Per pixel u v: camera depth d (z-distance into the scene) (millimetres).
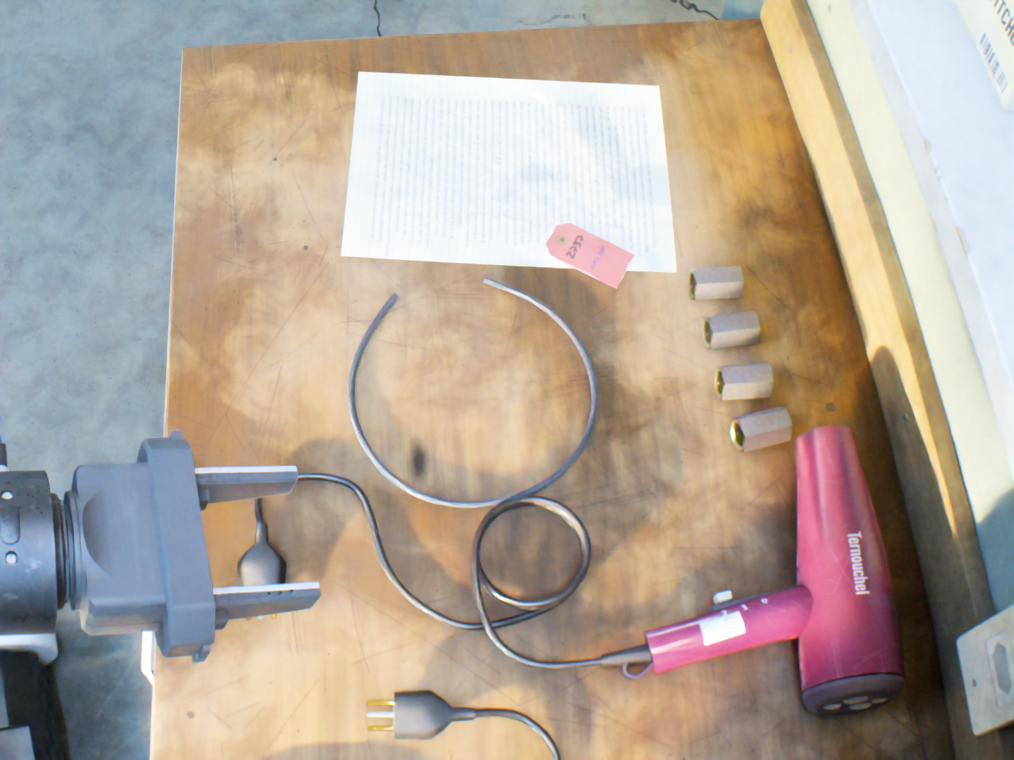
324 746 766
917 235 846
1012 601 661
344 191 1076
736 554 816
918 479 795
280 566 845
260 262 1037
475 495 878
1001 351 371
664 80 1117
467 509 872
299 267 1030
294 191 1082
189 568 572
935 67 457
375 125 1120
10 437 1884
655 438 888
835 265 964
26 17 2495
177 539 582
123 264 2080
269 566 841
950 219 413
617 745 738
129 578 566
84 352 1975
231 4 2457
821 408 881
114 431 1875
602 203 1036
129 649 1639
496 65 1152
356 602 834
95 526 581
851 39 966
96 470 604
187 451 619
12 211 2177
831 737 711
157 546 580
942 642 727
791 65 1073
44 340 1997
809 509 783
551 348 952
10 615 548
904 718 708
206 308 1013
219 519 889
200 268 1039
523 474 884
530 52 1158
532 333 963
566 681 774
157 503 595
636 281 982
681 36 1150
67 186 2202
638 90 1113
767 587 795
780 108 1080
